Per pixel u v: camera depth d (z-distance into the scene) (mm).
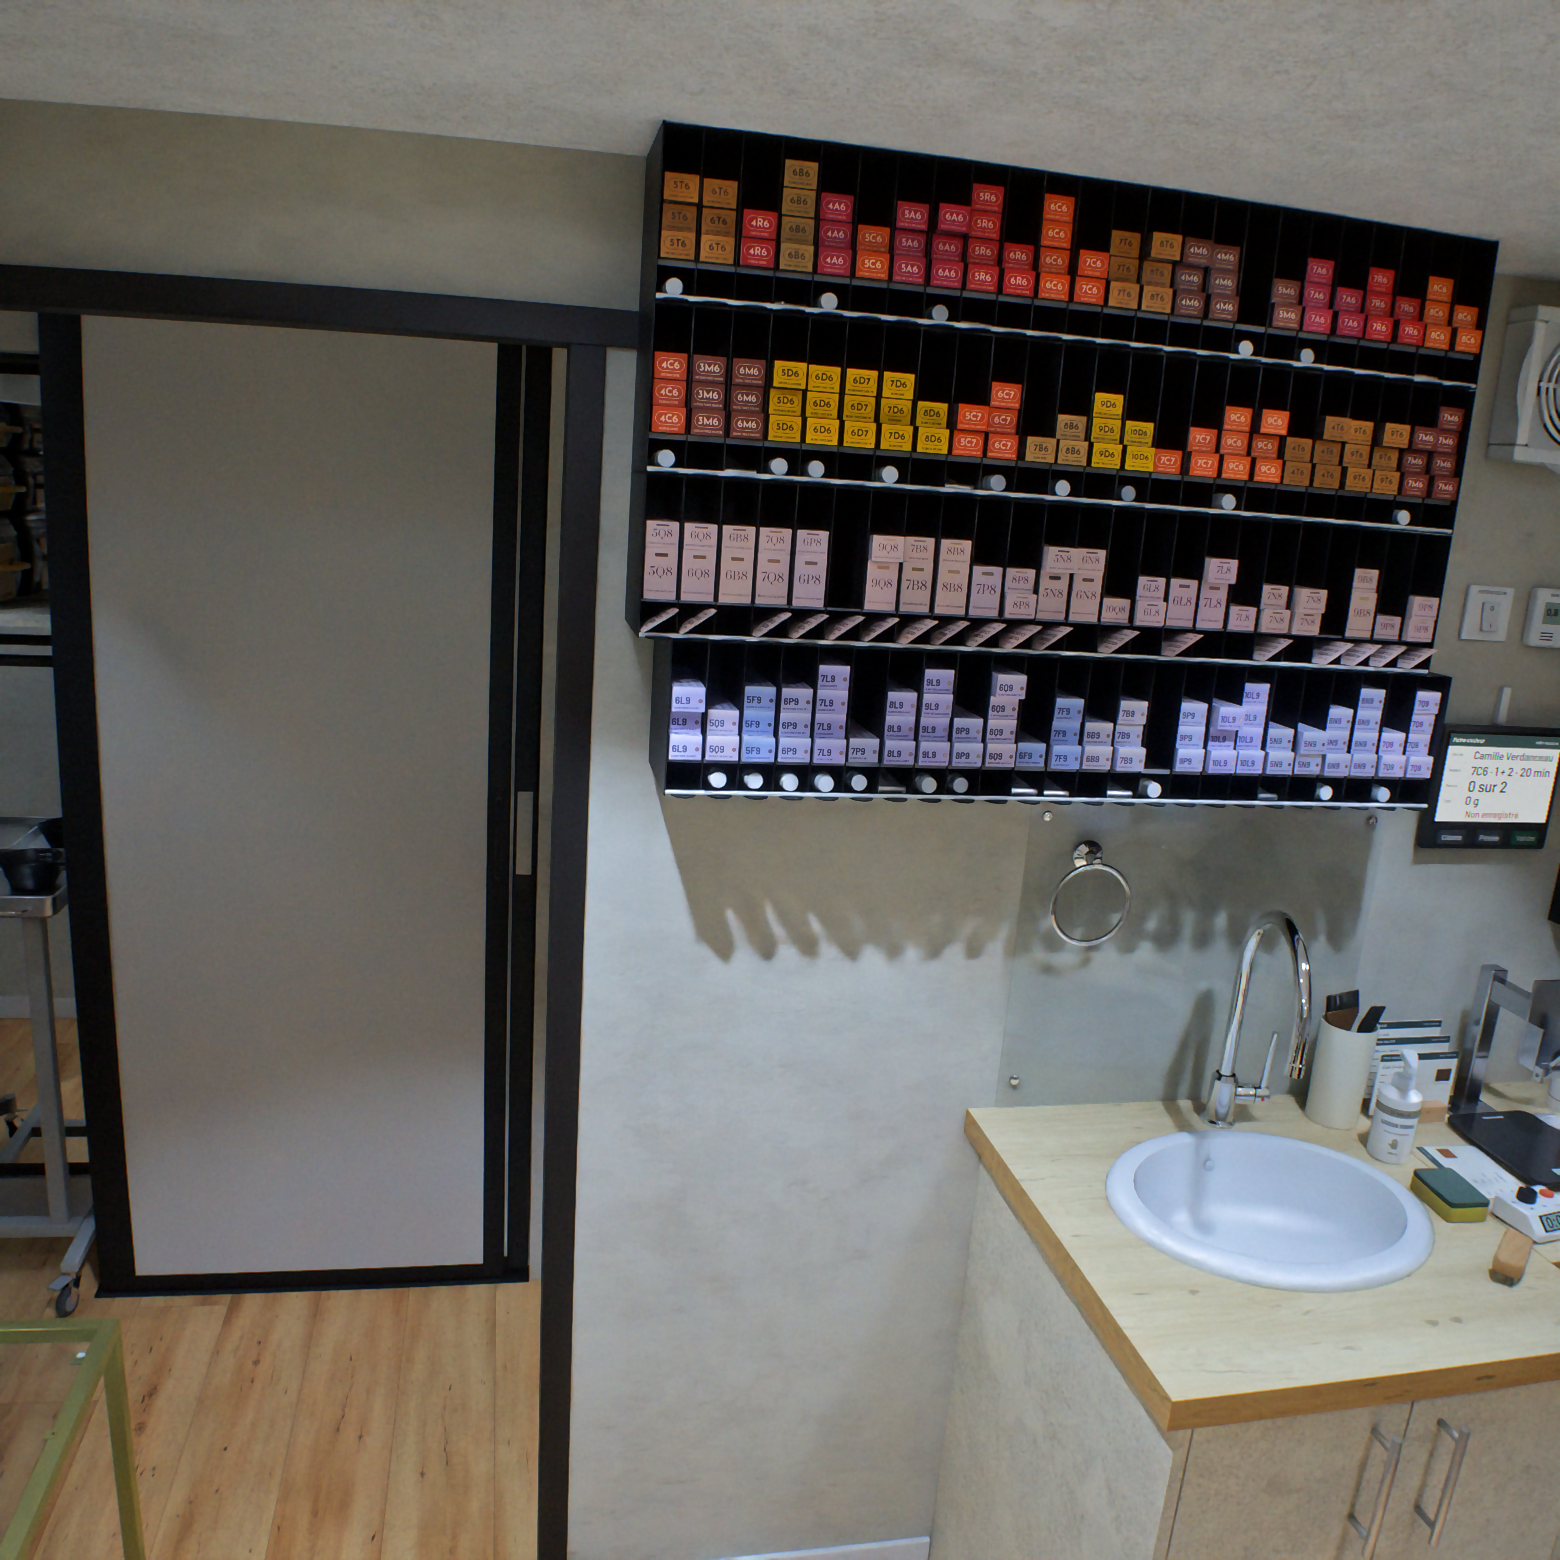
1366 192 1428
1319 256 1603
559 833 1713
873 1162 1950
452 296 1524
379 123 1449
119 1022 2587
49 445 2296
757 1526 2082
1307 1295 1531
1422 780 1785
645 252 1517
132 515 2360
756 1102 1886
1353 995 1960
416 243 1514
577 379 1577
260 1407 2432
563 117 1384
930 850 1841
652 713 1688
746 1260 1949
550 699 2589
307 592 2458
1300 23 947
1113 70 1099
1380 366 1620
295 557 2438
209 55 1211
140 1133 2652
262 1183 2733
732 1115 1883
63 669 2396
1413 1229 1655
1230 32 981
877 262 1449
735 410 1471
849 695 1581
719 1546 2077
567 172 1528
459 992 2715
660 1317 1945
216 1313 2693
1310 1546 1468
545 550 2585
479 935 2694
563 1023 1781
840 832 1807
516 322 1546
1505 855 2048
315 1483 2258
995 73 1135
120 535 2365
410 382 2402
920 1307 2035
